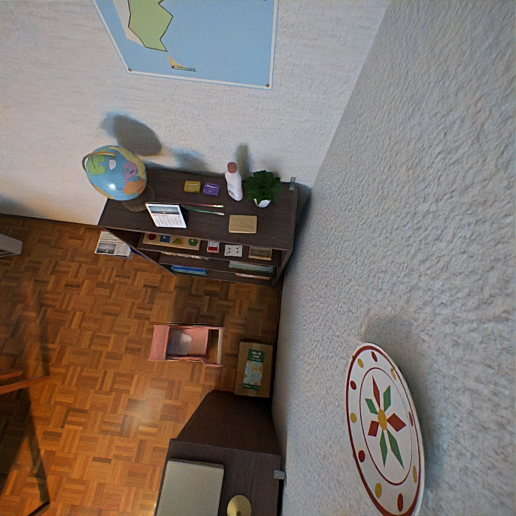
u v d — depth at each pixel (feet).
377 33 1.667
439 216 0.836
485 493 0.567
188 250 4.153
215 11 1.682
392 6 1.470
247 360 4.947
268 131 2.651
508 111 0.632
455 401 0.679
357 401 1.200
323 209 2.626
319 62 1.915
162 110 2.562
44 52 2.124
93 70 2.227
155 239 4.163
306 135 2.636
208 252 4.150
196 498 2.679
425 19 1.085
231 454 2.884
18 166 4.056
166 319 5.940
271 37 1.788
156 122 2.734
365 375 1.167
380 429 0.995
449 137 0.837
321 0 1.560
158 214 2.990
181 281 6.263
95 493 4.803
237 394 4.757
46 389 5.378
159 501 2.723
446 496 0.669
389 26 1.476
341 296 1.713
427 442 0.761
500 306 0.588
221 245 4.199
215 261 5.134
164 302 6.075
